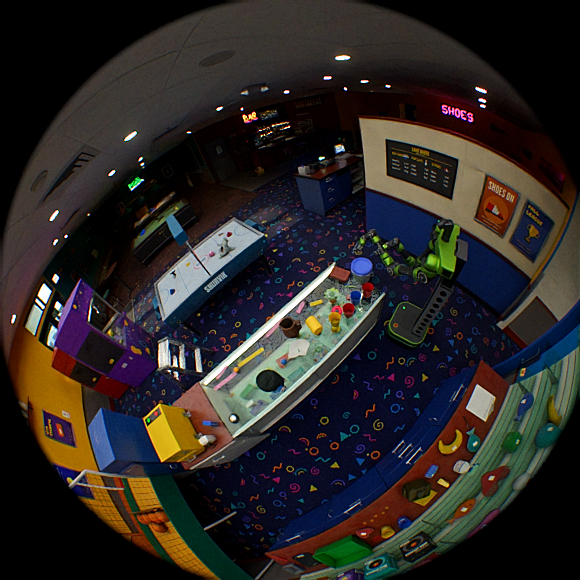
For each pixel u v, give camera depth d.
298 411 1.966
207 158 6.451
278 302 2.914
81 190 1.006
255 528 0.974
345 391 1.987
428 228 2.173
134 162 2.759
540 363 0.452
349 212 3.830
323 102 5.388
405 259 1.570
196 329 2.780
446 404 1.117
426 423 1.197
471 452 0.598
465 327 1.937
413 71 0.753
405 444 1.205
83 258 3.826
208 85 0.832
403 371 1.929
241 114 5.910
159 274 4.341
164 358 1.881
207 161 6.543
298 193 4.822
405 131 1.404
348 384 2.026
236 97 1.917
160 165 7.649
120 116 0.416
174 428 0.990
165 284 2.652
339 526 0.556
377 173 2.210
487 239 1.449
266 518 1.097
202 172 7.585
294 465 1.569
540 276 0.806
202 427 1.208
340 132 6.322
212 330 2.895
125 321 2.468
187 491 1.334
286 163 6.831
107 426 0.649
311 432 1.786
